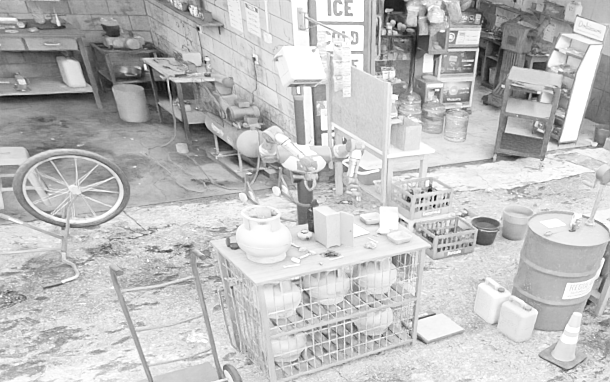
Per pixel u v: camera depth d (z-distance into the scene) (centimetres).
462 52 809.6
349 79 496.1
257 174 591.2
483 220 580.4
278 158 362.9
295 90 345.8
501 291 462.4
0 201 502.3
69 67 662.7
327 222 348.4
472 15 782.0
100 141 630.2
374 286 381.9
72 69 665.5
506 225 583.5
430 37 737.2
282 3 503.7
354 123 535.5
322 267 344.7
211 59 641.5
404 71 989.2
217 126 597.3
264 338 358.6
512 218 574.0
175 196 564.6
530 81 678.4
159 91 763.2
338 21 532.5
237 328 398.3
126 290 306.8
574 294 461.5
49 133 627.3
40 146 602.2
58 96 704.6
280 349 370.7
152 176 588.1
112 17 694.2
